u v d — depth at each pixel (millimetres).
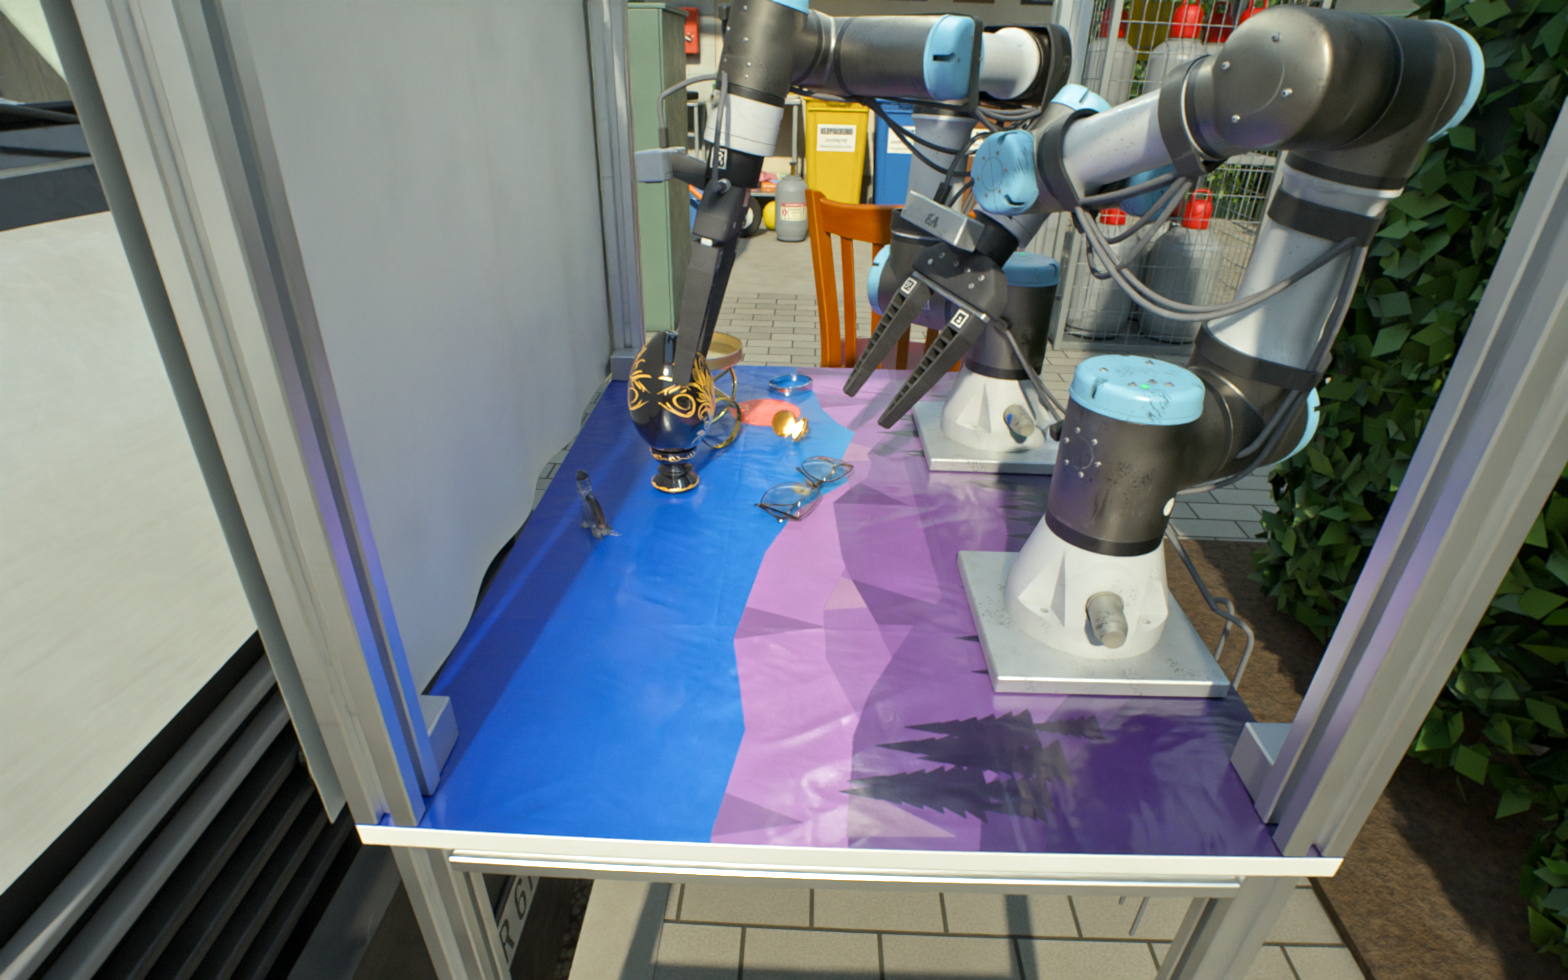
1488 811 1350
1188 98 483
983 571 716
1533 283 327
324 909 1038
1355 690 419
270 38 387
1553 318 310
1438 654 396
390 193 521
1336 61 412
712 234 690
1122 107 542
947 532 803
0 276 747
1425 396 1364
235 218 309
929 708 586
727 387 1136
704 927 1182
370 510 507
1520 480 350
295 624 409
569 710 578
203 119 290
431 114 577
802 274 4694
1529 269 324
